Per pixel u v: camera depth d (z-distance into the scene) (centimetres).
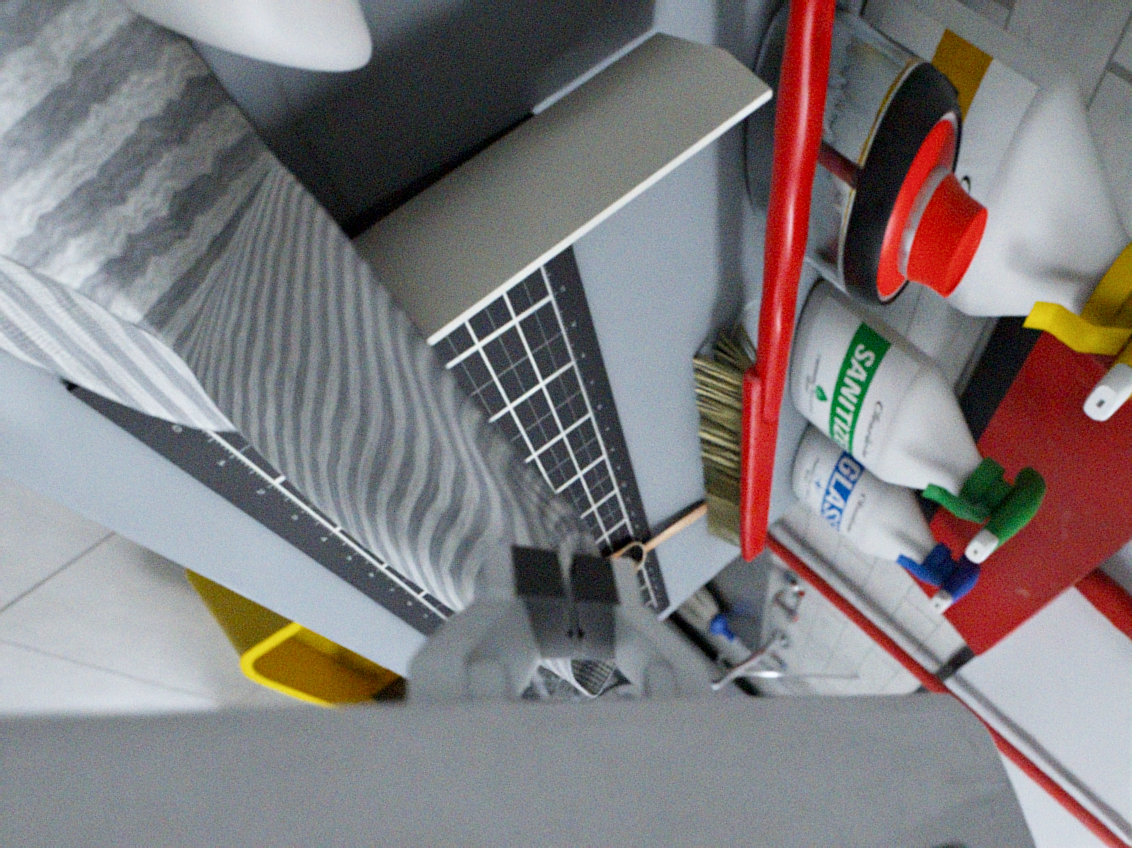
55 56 9.4
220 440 15.0
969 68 18.5
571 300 19.3
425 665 5.6
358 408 9.6
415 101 13.1
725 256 23.1
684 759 5.7
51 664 65.6
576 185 13.5
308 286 9.1
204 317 12.0
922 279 19.6
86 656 67.6
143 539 15.6
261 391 10.8
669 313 23.2
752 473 30.9
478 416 7.4
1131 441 26.7
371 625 23.9
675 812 5.4
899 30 19.1
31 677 65.1
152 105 10.5
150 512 15.3
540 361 20.2
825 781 6.5
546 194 13.4
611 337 22.0
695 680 7.3
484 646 6.2
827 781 6.6
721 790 5.7
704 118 14.0
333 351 9.4
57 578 60.0
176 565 67.5
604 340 21.8
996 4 21.7
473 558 9.6
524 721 5.1
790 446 39.8
